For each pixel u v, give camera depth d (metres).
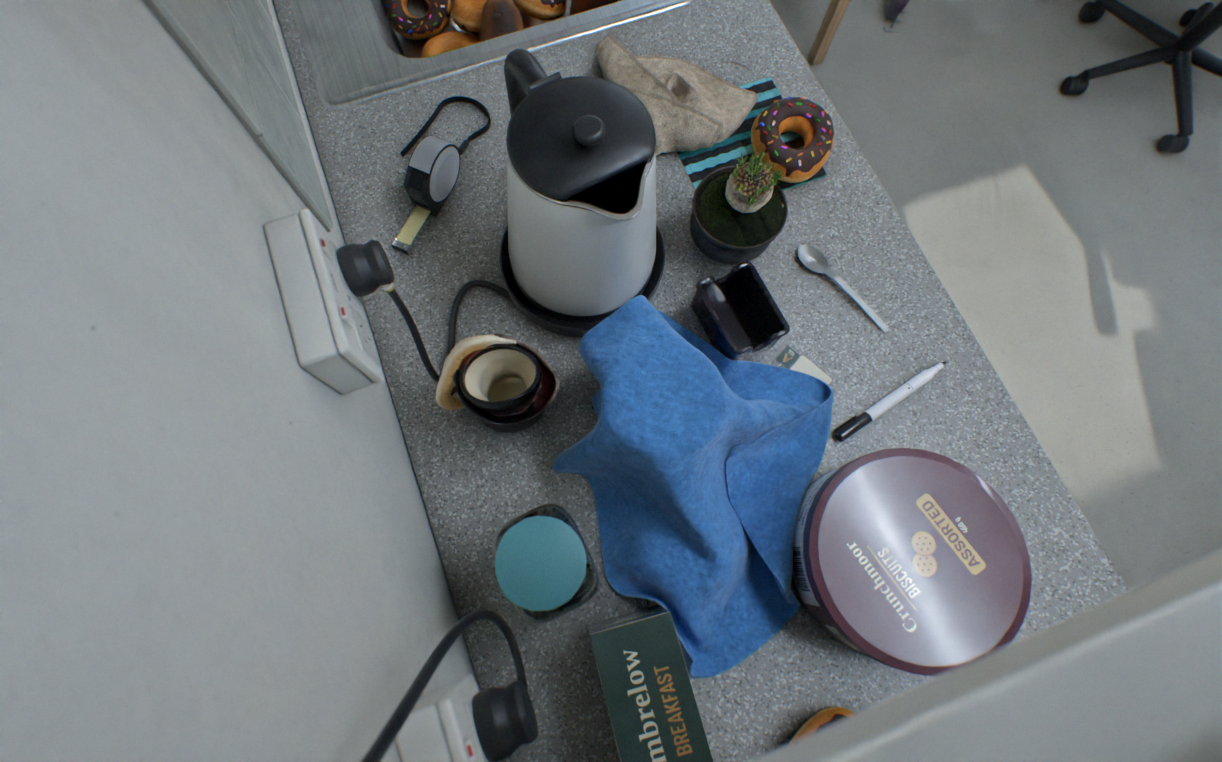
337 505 0.380
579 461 0.549
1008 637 0.503
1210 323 1.636
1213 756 0.140
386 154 0.728
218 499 0.252
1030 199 1.748
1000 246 1.703
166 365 0.250
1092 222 1.726
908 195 1.750
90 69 0.276
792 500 0.582
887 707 0.155
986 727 0.142
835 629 0.532
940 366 0.641
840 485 0.539
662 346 0.522
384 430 0.563
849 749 0.141
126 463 0.205
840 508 0.533
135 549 0.194
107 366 0.213
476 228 0.699
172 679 0.190
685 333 0.658
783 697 0.557
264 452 0.308
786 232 0.698
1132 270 1.682
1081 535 0.600
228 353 0.308
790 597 0.560
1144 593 0.162
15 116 0.213
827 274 0.674
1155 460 1.526
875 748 0.140
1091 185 1.762
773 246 0.693
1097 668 0.145
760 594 0.581
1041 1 1.965
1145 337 1.624
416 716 0.339
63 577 0.164
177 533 0.218
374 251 0.460
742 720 0.551
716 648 0.565
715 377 0.512
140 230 0.268
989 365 0.652
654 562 0.550
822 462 0.620
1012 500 0.610
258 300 0.374
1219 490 1.505
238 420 0.293
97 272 0.227
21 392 0.173
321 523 0.346
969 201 1.745
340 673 0.302
